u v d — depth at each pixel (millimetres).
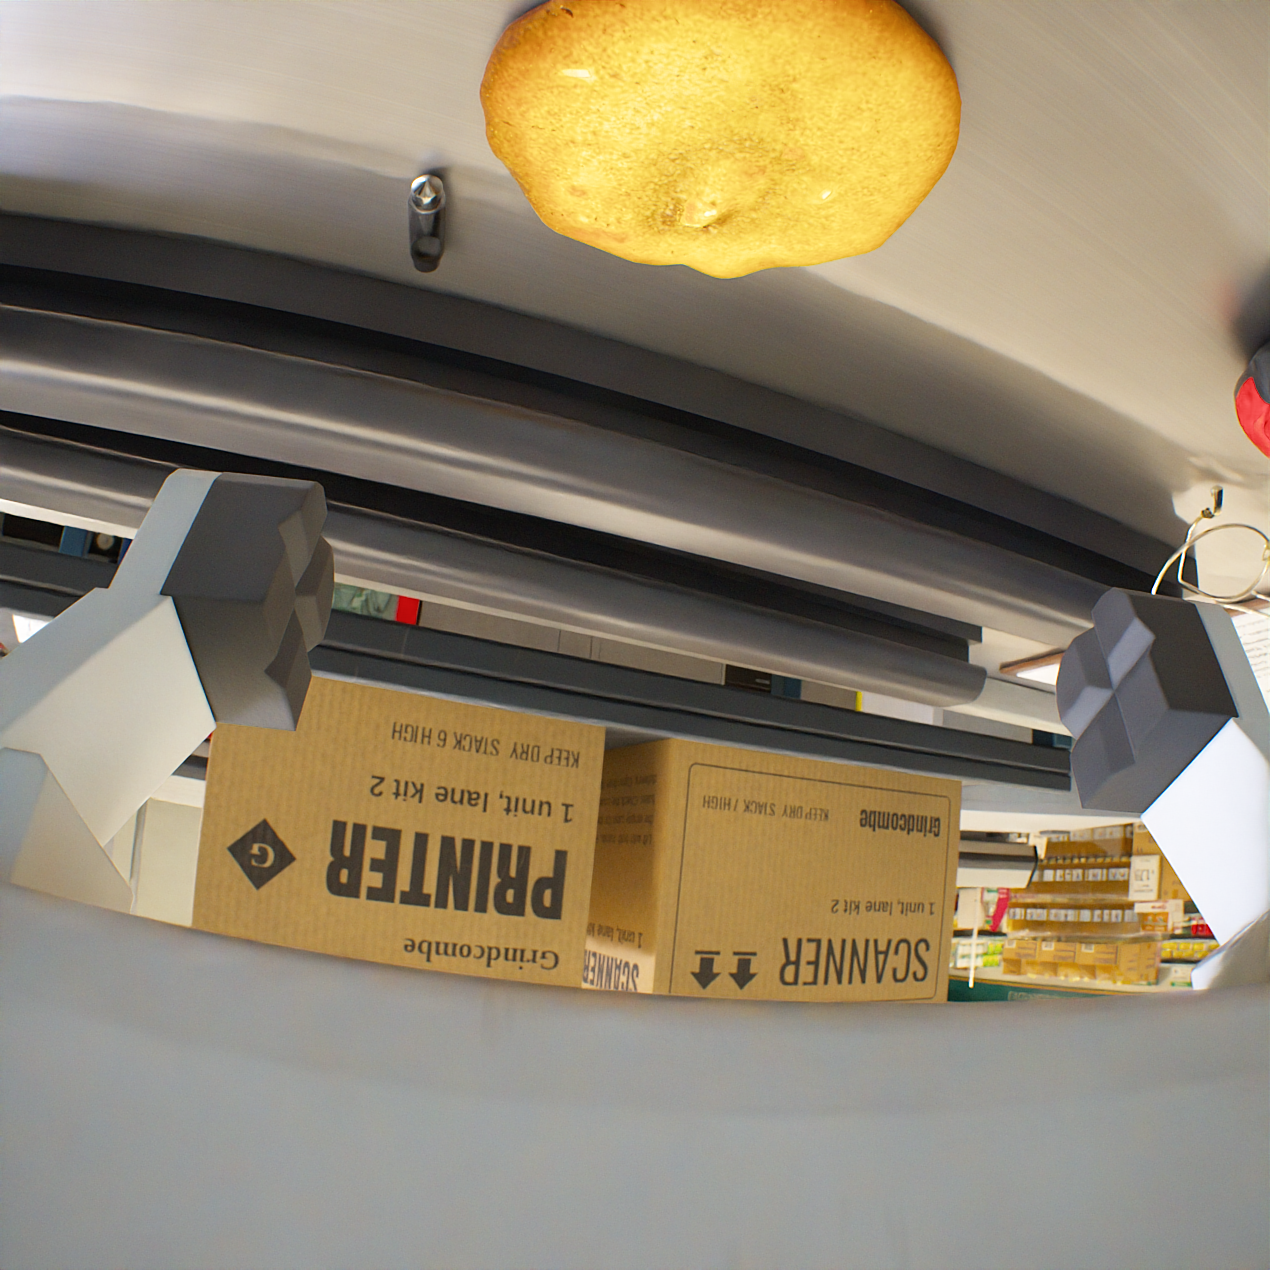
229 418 209
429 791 613
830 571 277
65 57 136
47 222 190
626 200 170
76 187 179
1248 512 287
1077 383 232
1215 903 81
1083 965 6146
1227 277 173
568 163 160
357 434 218
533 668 553
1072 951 6216
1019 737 1532
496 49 138
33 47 131
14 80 139
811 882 729
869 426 275
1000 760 708
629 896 716
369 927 578
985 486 290
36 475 258
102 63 140
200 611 72
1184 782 83
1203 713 76
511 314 235
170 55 141
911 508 287
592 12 127
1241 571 340
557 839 645
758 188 161
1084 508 309
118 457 268
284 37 140
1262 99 119
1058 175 157
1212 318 189
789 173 156
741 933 694
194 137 167
